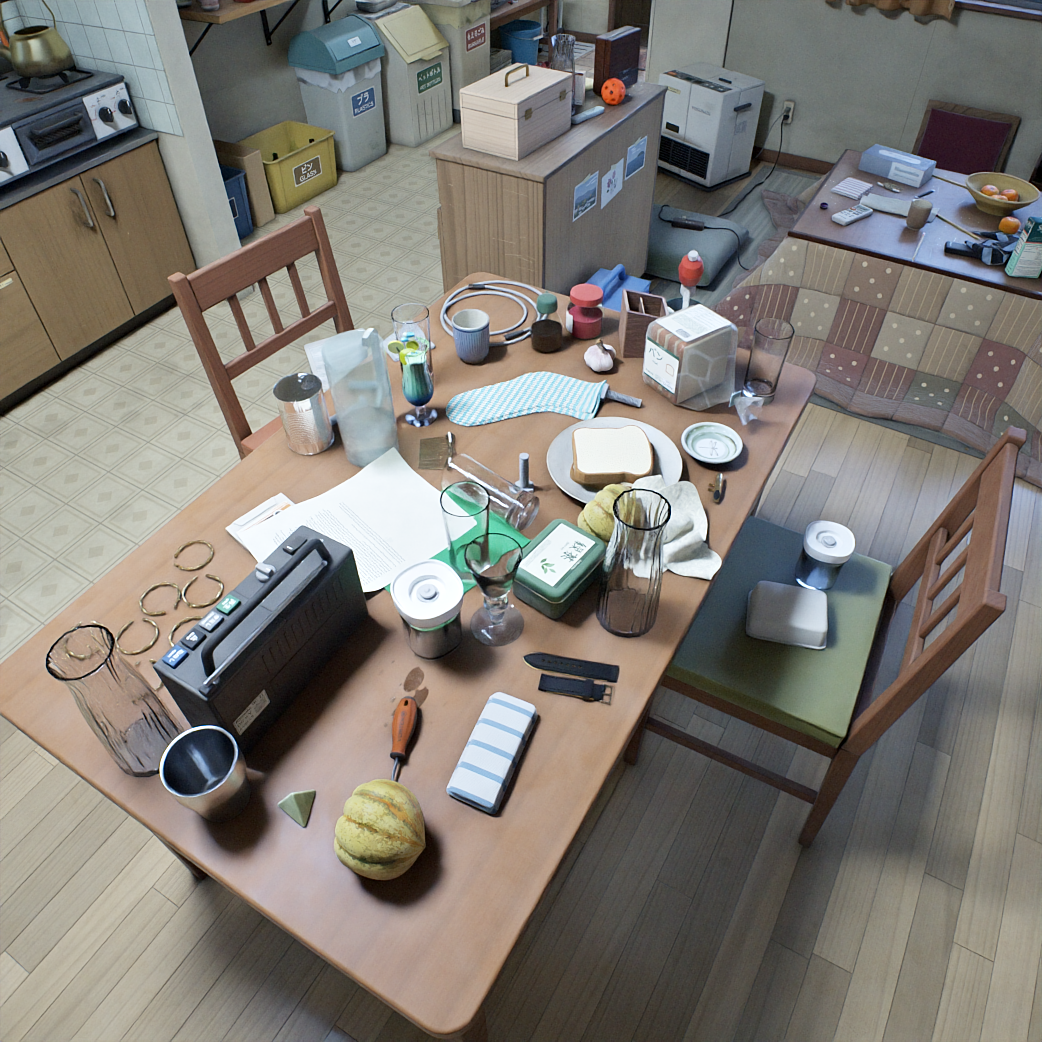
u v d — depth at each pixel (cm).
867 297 243.9
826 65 336.4
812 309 253.9
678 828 153.4
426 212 339.9
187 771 83.9
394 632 102.1
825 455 228.7
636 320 138.0
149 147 249.4
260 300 291.0
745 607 137.6
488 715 91.5
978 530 107.7
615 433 121.8
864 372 250.3
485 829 84.1
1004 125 311.0
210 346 156.6
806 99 349.6
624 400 133.3
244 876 80.6
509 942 76.2
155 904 143.6
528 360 143.5
